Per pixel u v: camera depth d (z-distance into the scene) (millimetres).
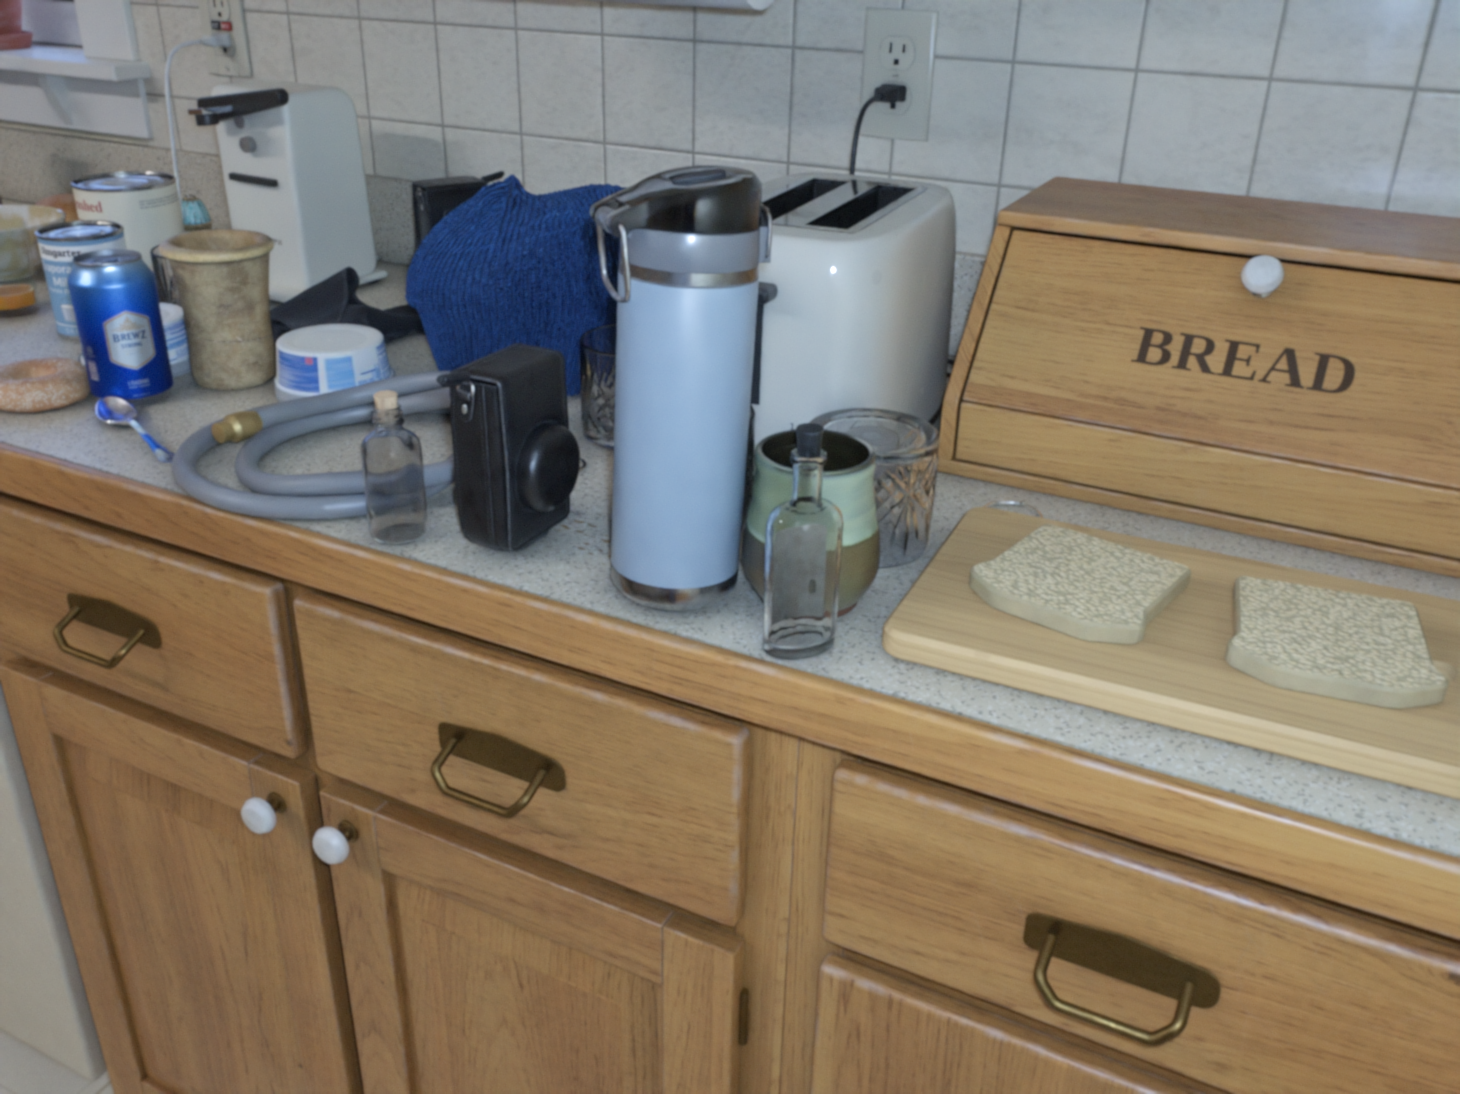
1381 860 593
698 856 833
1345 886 607
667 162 1325
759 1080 924
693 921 882
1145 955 698
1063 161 1142
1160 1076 754
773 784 806
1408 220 973
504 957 976
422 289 1047
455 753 904
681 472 726
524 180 1415
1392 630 711
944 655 715
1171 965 693
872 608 786
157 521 928
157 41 1587
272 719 994
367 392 1033
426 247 1054
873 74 1186
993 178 1176
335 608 914
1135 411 904
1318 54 1019
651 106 1309
